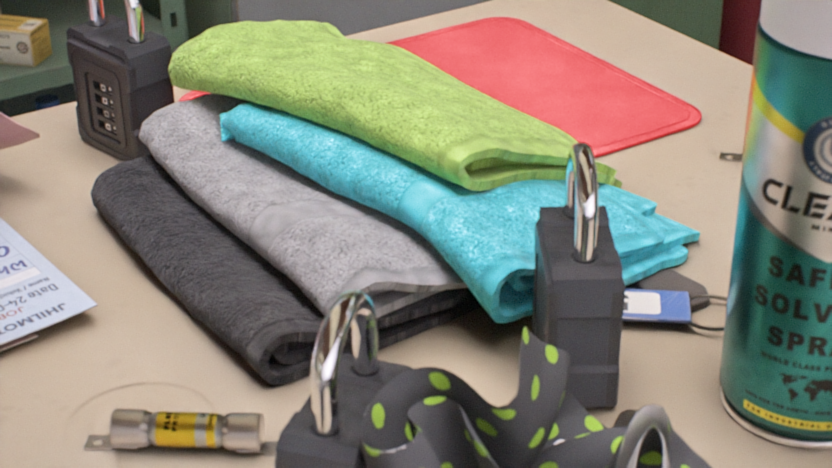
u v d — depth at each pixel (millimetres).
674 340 576
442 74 691
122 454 517
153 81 698
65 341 580
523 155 604
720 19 2540
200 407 541
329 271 558
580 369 526
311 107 619
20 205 681
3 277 610
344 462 419
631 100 772
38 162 720
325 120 618
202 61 660
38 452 519
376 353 450
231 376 558
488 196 590
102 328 588
